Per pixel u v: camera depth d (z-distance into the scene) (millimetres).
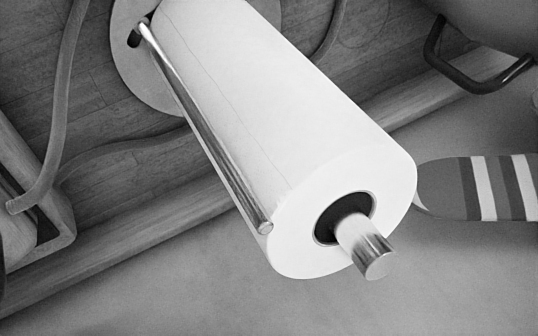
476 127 572
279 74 285
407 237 490
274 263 268
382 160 247
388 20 538
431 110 586
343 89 579
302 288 474
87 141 474
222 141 289
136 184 538
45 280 511
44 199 415
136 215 548
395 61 586
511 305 424
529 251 454
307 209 247
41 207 416
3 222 344
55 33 394
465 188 428
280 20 457
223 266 509
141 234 528
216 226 547
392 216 290
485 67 604
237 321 463
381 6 521
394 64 589
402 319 434
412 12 546
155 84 444
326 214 260
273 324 454
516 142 545
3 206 345
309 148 240
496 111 584
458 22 477
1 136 368
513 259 452
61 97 371
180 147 530
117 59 413
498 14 428
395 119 573
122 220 547
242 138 272
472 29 464
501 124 568
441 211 420
